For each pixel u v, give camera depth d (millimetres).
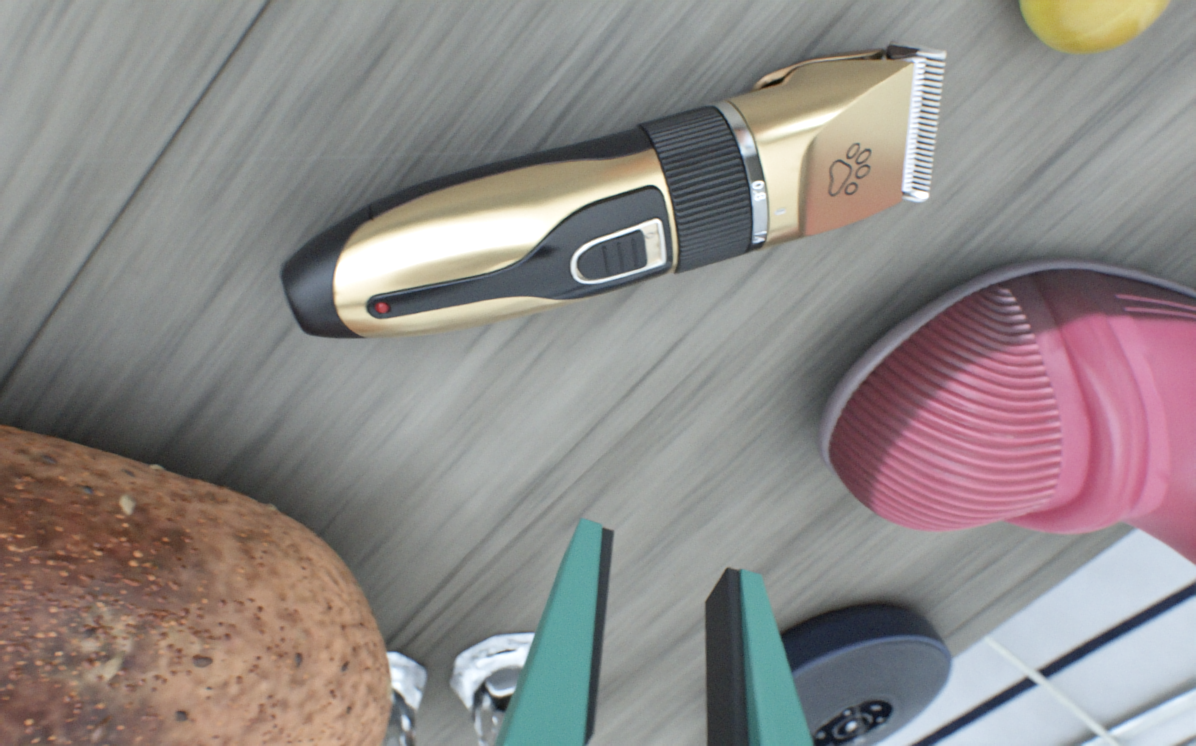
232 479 283
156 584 213
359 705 251
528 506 329
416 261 211
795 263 289
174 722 209
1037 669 1888
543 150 240
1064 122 282
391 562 328
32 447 219
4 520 198
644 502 346
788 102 220
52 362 240
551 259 213
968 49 255
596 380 298
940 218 294
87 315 234
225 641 220
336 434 282
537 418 302
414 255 211
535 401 297
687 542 370
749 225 221
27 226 215
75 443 237
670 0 223
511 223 210
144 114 207
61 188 212
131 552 213
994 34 255
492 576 349
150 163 214
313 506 300
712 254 226
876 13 240
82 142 207
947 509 282
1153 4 220
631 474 333
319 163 225
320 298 215
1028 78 268
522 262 212
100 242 223
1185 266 343
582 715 95
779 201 219
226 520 238
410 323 222
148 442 265
